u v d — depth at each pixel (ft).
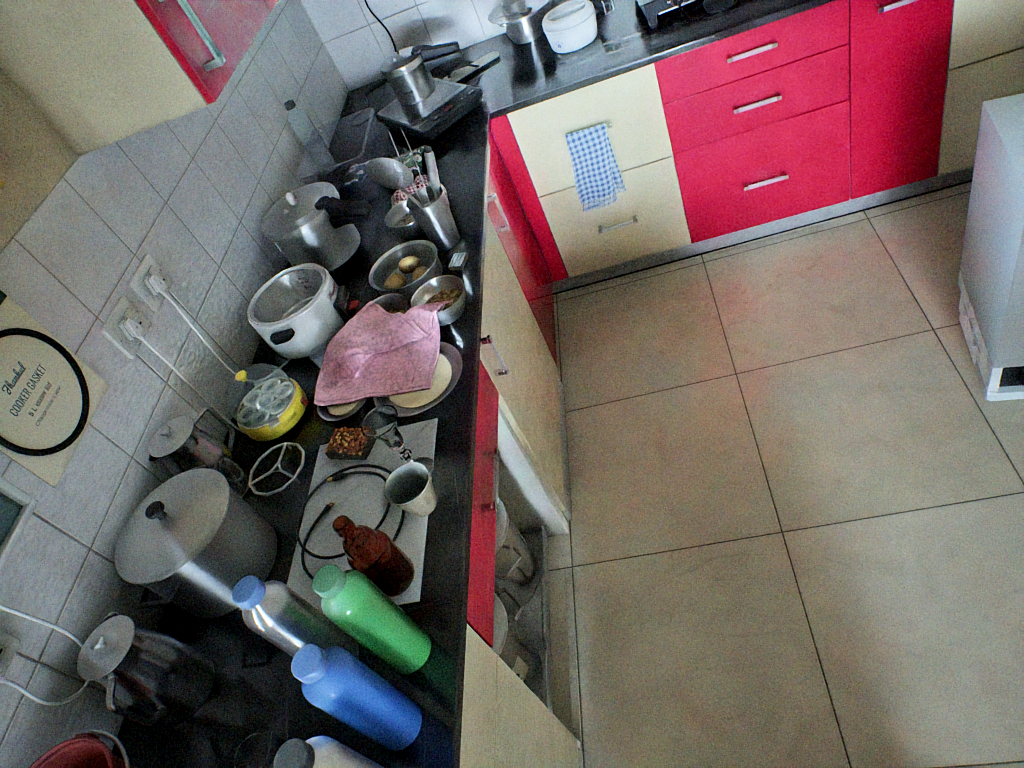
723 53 7.074
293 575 4.262
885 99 7.410
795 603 5.898
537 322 7.702
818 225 8.712
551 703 5.813
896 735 5.065
